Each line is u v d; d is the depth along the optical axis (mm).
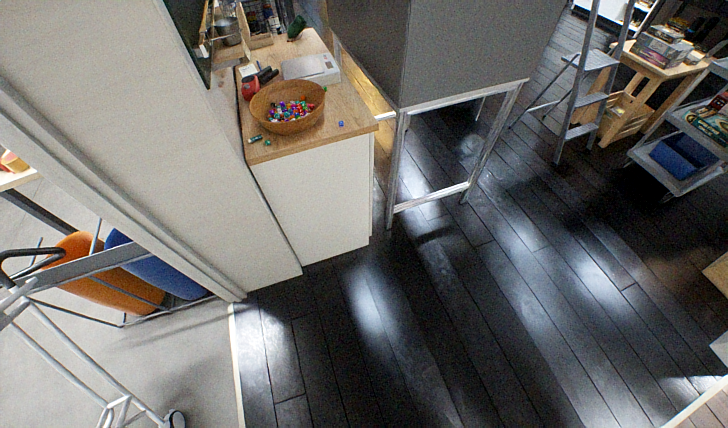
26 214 2007
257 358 1294
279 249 1239
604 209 1637
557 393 1099
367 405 1148
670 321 1204
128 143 614
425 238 1620
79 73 467
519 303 1351
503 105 1130
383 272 1514
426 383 1181
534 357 1197
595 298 1322
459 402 1124
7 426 1120
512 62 904
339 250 1557
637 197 1670
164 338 1372
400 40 750
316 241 1387
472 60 846
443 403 1128
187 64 529
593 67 1473
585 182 1777
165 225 875
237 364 1279
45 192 2146
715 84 2457
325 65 1049
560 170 1858
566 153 1953
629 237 1505
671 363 1095
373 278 1497
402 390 1173
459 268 1492
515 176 1853
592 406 1050
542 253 1500
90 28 421
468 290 1415
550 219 1628
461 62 839
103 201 668
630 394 1053
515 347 1231
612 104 2122
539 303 1340
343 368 1244
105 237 1800
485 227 1632
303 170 954
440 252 1559
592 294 1336
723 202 1581
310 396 1184
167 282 1220
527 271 1447
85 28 418
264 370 1260
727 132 1237
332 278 1515
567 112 1650
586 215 1623
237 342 1344
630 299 1296
